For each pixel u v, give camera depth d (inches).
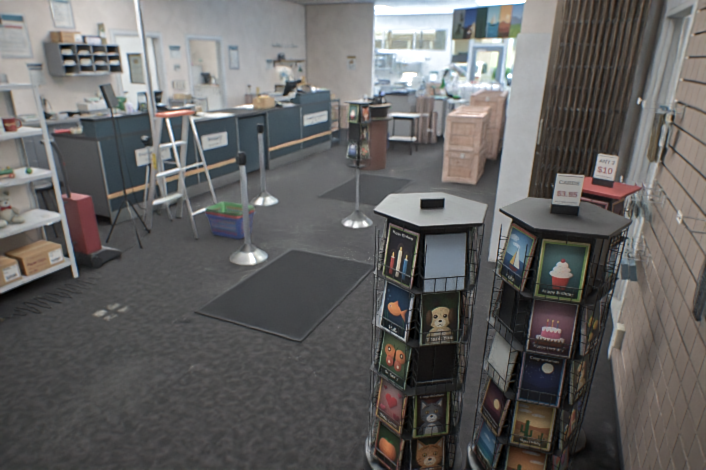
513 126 152.64
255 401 99.87
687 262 64.28
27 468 83.07
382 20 594.11
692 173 69.22
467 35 374.85
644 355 78.86
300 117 327.88
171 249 177.03
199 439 89.82
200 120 240.60
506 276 59.51
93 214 158.31
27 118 239.54
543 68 143.77
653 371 71.75
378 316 65.28
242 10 396.36
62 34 251.39
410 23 581.27
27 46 246.19
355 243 185.03
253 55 419.32
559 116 135.49
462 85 448.09
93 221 158.74
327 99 360.42
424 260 55.63
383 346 64.44
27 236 150.82
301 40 487.63
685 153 75.02
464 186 269.26
